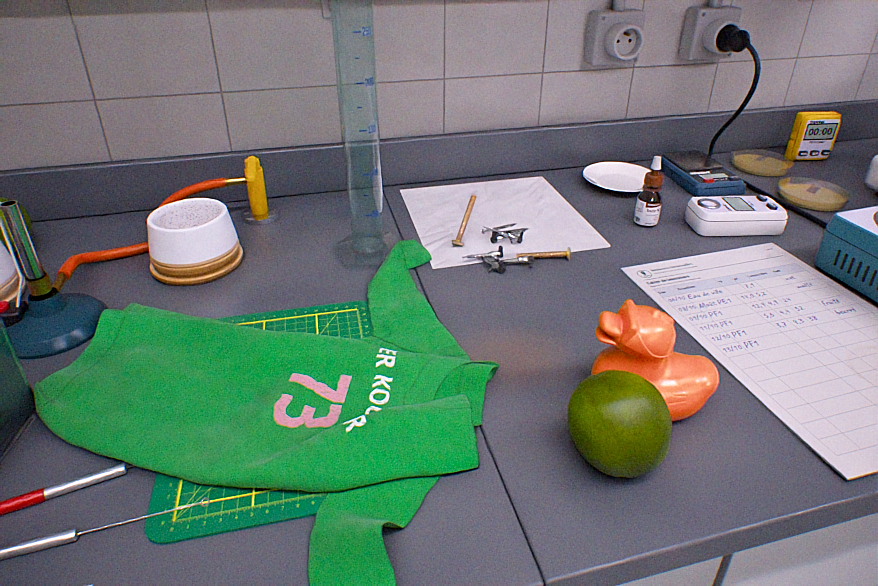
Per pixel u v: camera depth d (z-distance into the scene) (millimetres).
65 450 443
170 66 741
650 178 736
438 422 451
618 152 949
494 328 577
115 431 442
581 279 655
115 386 490
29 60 698
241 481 402
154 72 739
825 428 465
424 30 801
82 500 406
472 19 811
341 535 367
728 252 705
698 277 657
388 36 792
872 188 846
